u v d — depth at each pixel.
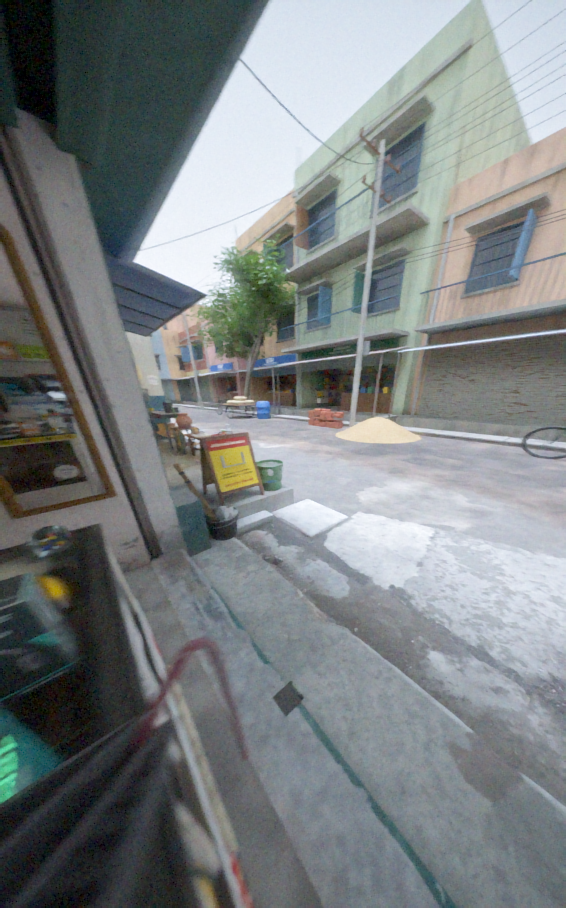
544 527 2.199
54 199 0.855
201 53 0.950
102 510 1.250
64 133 0.774
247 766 0.688
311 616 1.263
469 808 0.681
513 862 0.603
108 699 0.220
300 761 0.695
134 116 1.164
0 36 0.556
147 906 0.131
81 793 0.061
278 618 1.255
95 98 0.688
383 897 0.508
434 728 0.842
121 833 0.050
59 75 0.632
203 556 1.734
